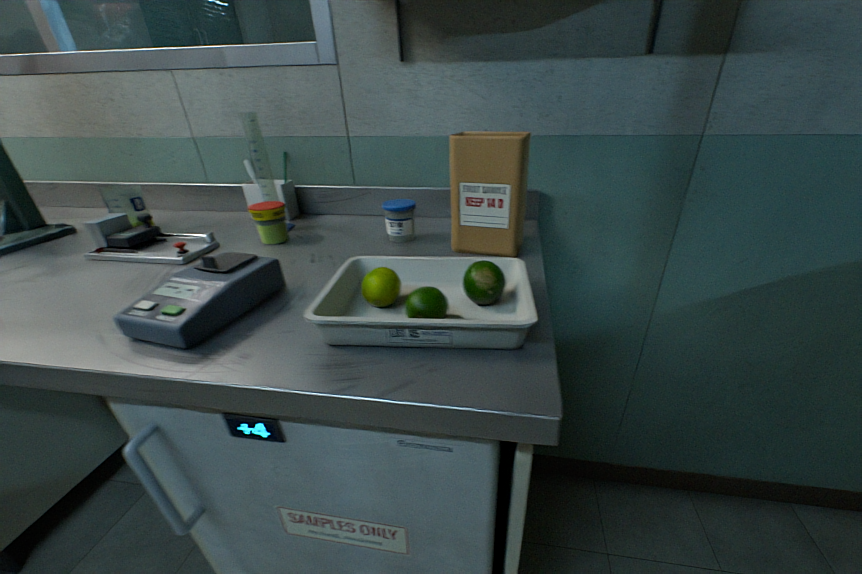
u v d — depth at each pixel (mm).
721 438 1109
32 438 1060
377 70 778
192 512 570
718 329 942
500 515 1168
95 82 881
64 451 1140
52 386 434
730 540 1092
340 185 911
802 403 1008
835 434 1040
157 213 977
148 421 490
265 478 513
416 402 358
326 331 425
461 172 625
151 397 415
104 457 1257
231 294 481
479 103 779
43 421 1083
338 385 381
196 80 844
